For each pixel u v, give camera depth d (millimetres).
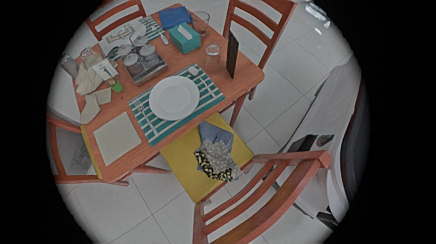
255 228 276
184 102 531
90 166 1177
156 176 1168
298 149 632
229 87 562
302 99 1376
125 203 1096
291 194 294
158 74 592
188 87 549
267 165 530
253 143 1239
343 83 721
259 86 1439
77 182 613
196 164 755
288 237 972
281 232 989
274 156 533
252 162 775
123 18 901
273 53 1595
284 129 1274
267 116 1323
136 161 473
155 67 595
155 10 1988
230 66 539
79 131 846
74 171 1010
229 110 1356
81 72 558
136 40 563
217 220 413
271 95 1399
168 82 557
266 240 976
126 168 465
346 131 376
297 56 1577
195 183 719
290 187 322
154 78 589
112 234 1006
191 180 725
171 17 720
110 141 494
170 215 1062
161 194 1118
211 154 762
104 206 1085
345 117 423
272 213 288
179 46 615
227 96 548
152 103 523
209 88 544
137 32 685
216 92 552
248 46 1639
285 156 461
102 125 523
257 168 1166
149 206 1087
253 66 595
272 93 1407
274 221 277
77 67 548
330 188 346
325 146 478
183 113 507
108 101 555
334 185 346
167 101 535
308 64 1533
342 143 365
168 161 764
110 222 1041
